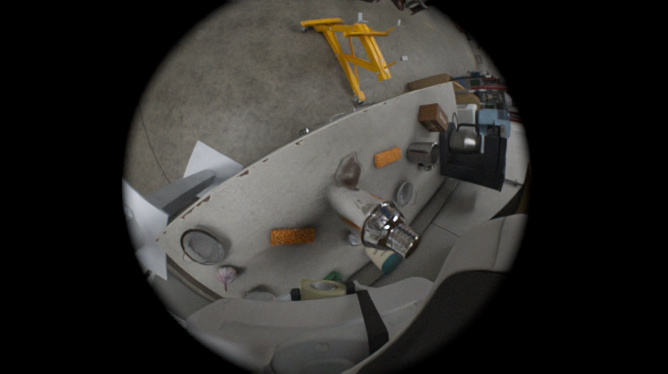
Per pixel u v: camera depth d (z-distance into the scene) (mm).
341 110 1245
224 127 865
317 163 312
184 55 481
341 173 347
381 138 377
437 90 470
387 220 166
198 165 828
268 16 672
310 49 949
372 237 171
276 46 828
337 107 1220
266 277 329
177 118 656
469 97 1007
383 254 408
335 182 343
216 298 499
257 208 277
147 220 181
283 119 1049
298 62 952
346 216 222
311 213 339
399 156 411
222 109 819
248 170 250
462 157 531
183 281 386
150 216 187
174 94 576
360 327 55
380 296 83
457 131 483
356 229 195
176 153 721
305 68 993
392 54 1314
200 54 565
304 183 310
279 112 1019
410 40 1379
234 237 267
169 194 380
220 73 719
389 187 448
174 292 286
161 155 648
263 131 1007
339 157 333
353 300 85
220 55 659
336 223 384
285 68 927
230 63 725
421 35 1457
